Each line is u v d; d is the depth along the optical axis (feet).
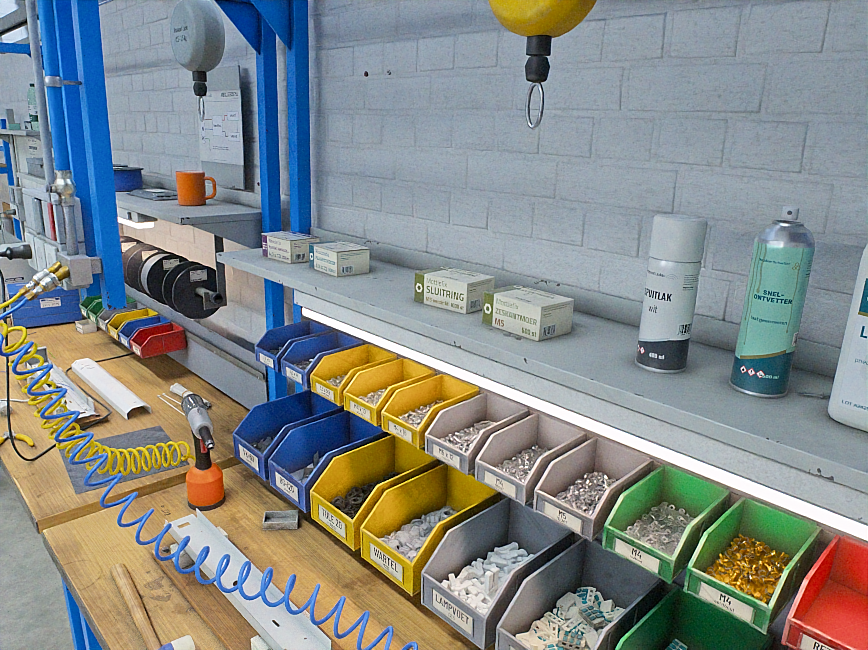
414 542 4.045
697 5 2.988
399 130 4.628
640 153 3.327
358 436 5.188
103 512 4.963
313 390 4.593
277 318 6.006
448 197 4.395
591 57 3.432
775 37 2.762
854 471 1.944
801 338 2.910
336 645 3.704
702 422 2.285
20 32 13.117
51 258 4.584
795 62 2.728
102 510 4.989
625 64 3.305
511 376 2.941
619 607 3.575
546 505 3.160
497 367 2.995
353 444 4.678
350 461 4.574
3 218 14.205
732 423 2.240
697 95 3.055
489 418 4.065
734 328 2.986
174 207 5.924
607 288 3.608
